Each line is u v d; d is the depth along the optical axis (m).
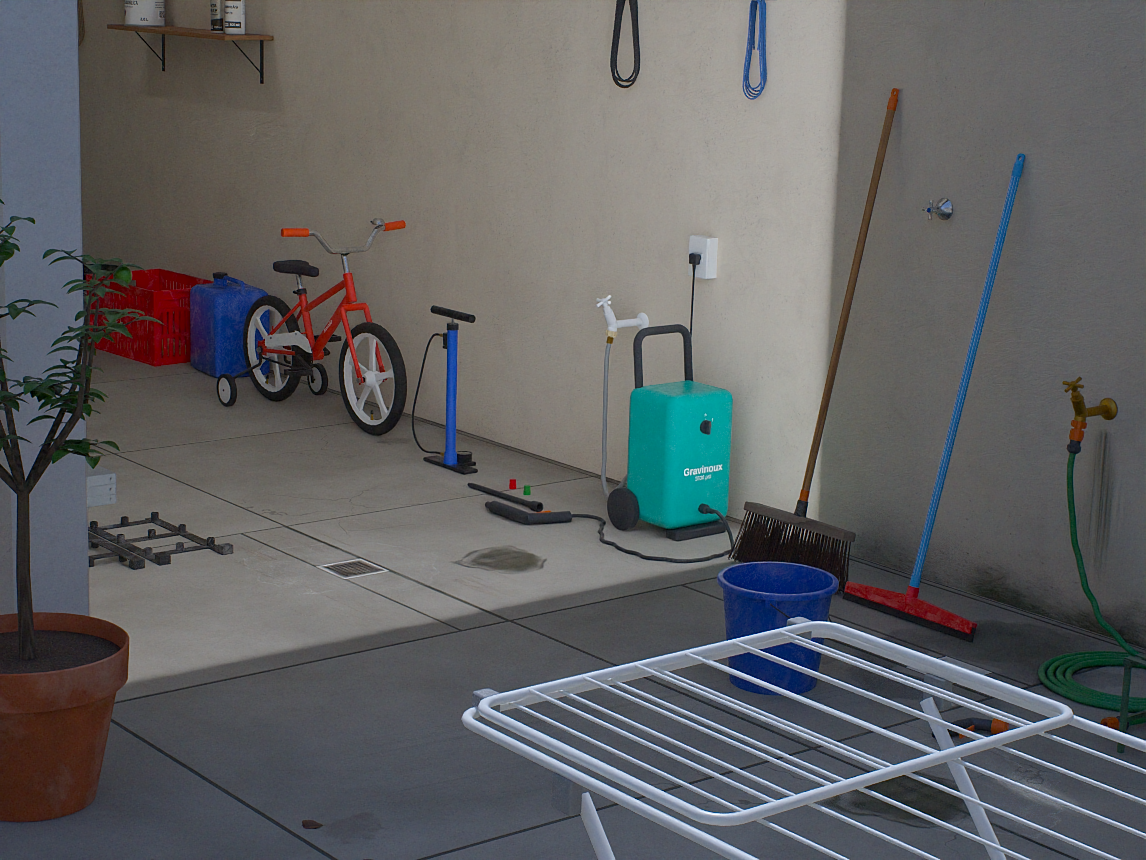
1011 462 5.850
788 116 6.367
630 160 6.950
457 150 7.684
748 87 6.431
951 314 5.958
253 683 5.119
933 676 2.492
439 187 7.797
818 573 5.263
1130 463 5.542
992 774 2.171
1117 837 4.363
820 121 6.267
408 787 4.514
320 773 4.576
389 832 4.282
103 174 9.855
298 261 8.069
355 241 8.271
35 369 4.685
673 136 6.774
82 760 4.293
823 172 6.281
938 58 5.891
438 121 7.755
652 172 6.872
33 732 4.200
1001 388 5.849
